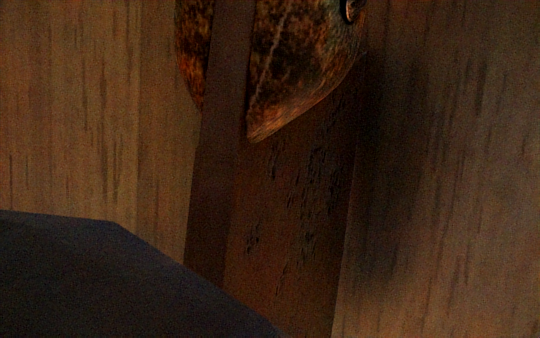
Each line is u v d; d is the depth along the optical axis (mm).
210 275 177
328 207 229
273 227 193
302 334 229
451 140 238
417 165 242
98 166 263
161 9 246
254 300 192
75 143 263
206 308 52
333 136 222
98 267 51
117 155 261
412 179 243
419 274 250
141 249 55
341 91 221
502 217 241
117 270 53
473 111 235
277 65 170
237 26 168
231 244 177
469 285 248
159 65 250
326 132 216
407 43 234
